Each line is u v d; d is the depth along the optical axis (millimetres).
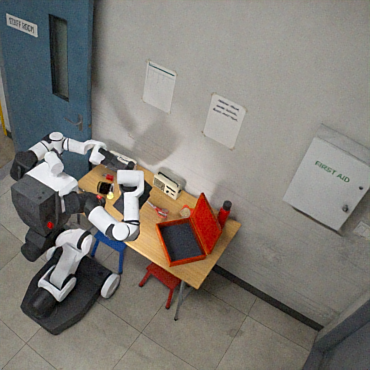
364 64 1448
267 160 2054
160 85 2154
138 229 1633
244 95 1889
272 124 1900
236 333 2628
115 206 2058
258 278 2728
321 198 1812
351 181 1656
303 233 2219
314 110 1718
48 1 1957
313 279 2406
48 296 2230
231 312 2747
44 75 2387
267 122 1909
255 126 1966
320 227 2117
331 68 1546
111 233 1598
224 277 2961
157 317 2623
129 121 2488
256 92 1840
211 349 2510
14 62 2498
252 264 2668
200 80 1983
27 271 2675
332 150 1623
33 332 2352
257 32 1640
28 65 2423
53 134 1998
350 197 1709
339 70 1530
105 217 1640
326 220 1873
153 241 2239
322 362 2493
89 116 2412
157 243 2234
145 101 2295
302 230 2210
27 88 2594
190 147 2322
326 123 1721
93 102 2577
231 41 1742
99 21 2104
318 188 1788
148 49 2042
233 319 2707
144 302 2691
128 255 2956
